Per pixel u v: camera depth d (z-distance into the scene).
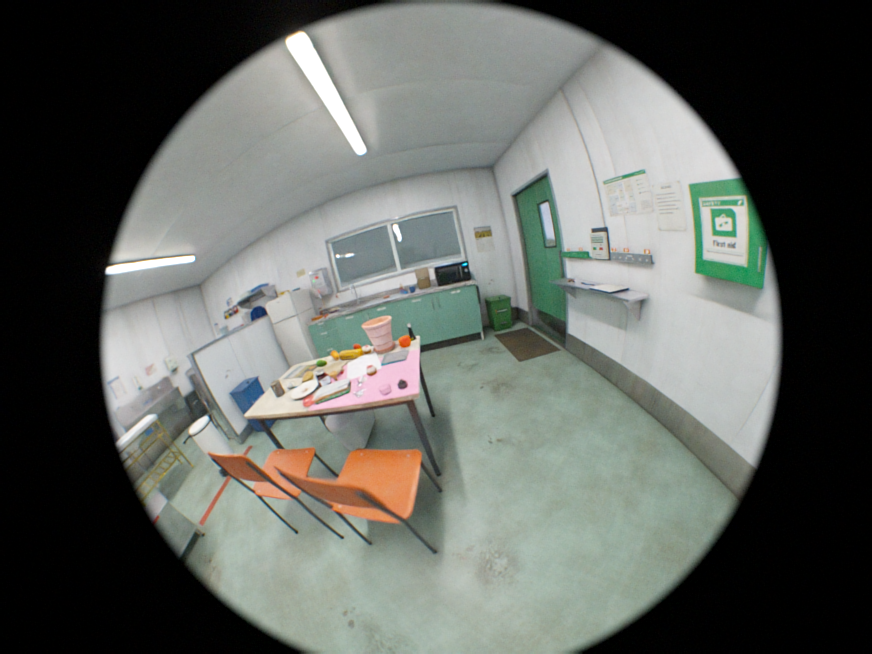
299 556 0.558
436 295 2.770
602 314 1.495
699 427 0.499
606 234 1.143
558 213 1.657
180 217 0.697
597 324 1.594
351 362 1.323
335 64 0.350
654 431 0.844
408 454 0.879
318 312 3.240
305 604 0.282
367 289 3.203
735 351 0.294
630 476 0.689
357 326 2.816
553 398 1.583
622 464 0.789
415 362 1.133
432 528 0.816
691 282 0.543
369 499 0.417
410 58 0.450
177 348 1.865
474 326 2.973
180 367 1.891
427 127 1.373
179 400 1.578
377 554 0.664
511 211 2.644
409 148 1.754
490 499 0.932
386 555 0.661
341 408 0.857
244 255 2.623
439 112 1.136
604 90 0.371
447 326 2.938
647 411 1.014
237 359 1.815
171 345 1.707
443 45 0.361
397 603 0.394
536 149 1.452
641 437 0.871
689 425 0.585
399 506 0.617
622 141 0.559
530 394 1.721
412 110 1.053
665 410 0.825
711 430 0.402
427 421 1.702
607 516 0.562
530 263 2.746
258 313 2.777
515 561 0.544
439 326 2.927
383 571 0.566
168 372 1.554
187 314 2.191
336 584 0.449
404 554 0.669
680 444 0.623
